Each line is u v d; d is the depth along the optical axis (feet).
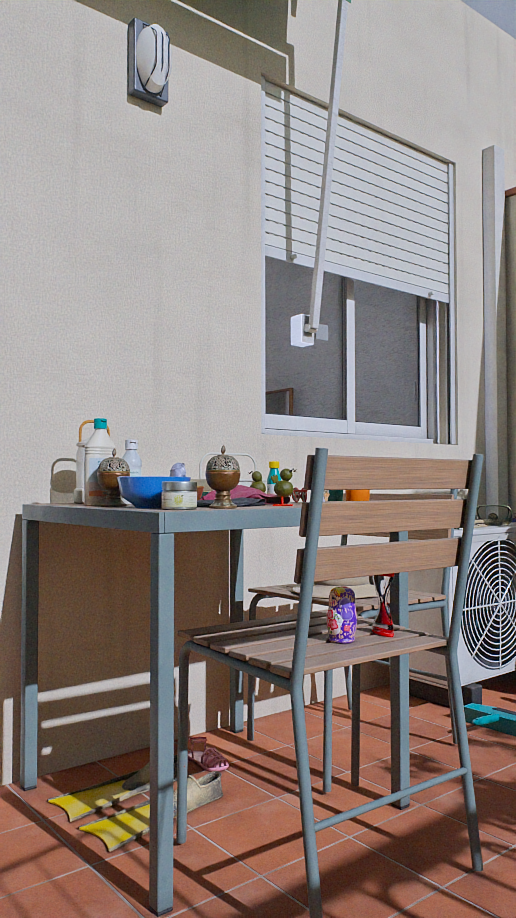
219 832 5.177
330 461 3.949
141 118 6.980
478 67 10.616
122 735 6.700
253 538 7.737
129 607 6.777
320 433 8.890
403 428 10.057
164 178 7.130
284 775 6.190
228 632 4.951
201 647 4.753
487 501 10.450
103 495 5.375
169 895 4.210
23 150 6.230
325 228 7.862
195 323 7.325
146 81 6.818
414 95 9.651
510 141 11.117
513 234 10.555
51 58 6.411
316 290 7.889
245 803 5.648
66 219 6.466
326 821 3.937
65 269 6.449
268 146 8.102
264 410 7.930
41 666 6.226
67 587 6.392
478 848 4.602
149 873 4.242
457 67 10.284
